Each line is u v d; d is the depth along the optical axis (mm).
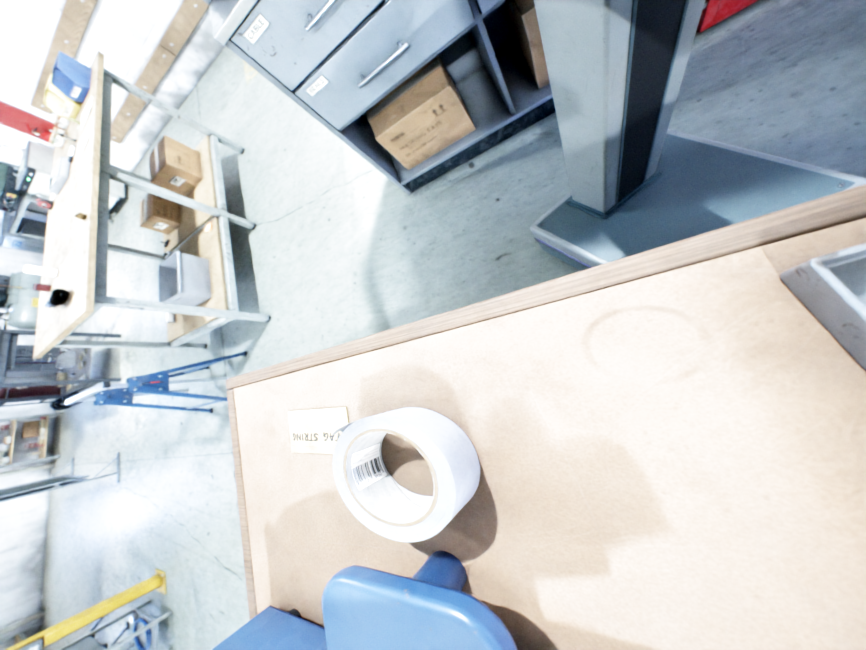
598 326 196
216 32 726
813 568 140
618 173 654
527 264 1161
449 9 768
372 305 1554
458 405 241
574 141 586
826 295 133
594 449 190
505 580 208
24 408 4601
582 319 201
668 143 761
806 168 631
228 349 2256
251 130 2452
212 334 2412
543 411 207
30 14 2484
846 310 128
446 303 1328
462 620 156
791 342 151
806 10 836
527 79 1121
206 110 2989
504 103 1160
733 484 156
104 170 1562
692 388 169
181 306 1595
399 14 760
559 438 200
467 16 790
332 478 303
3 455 4070
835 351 143
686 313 174
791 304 153
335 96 936
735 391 160
